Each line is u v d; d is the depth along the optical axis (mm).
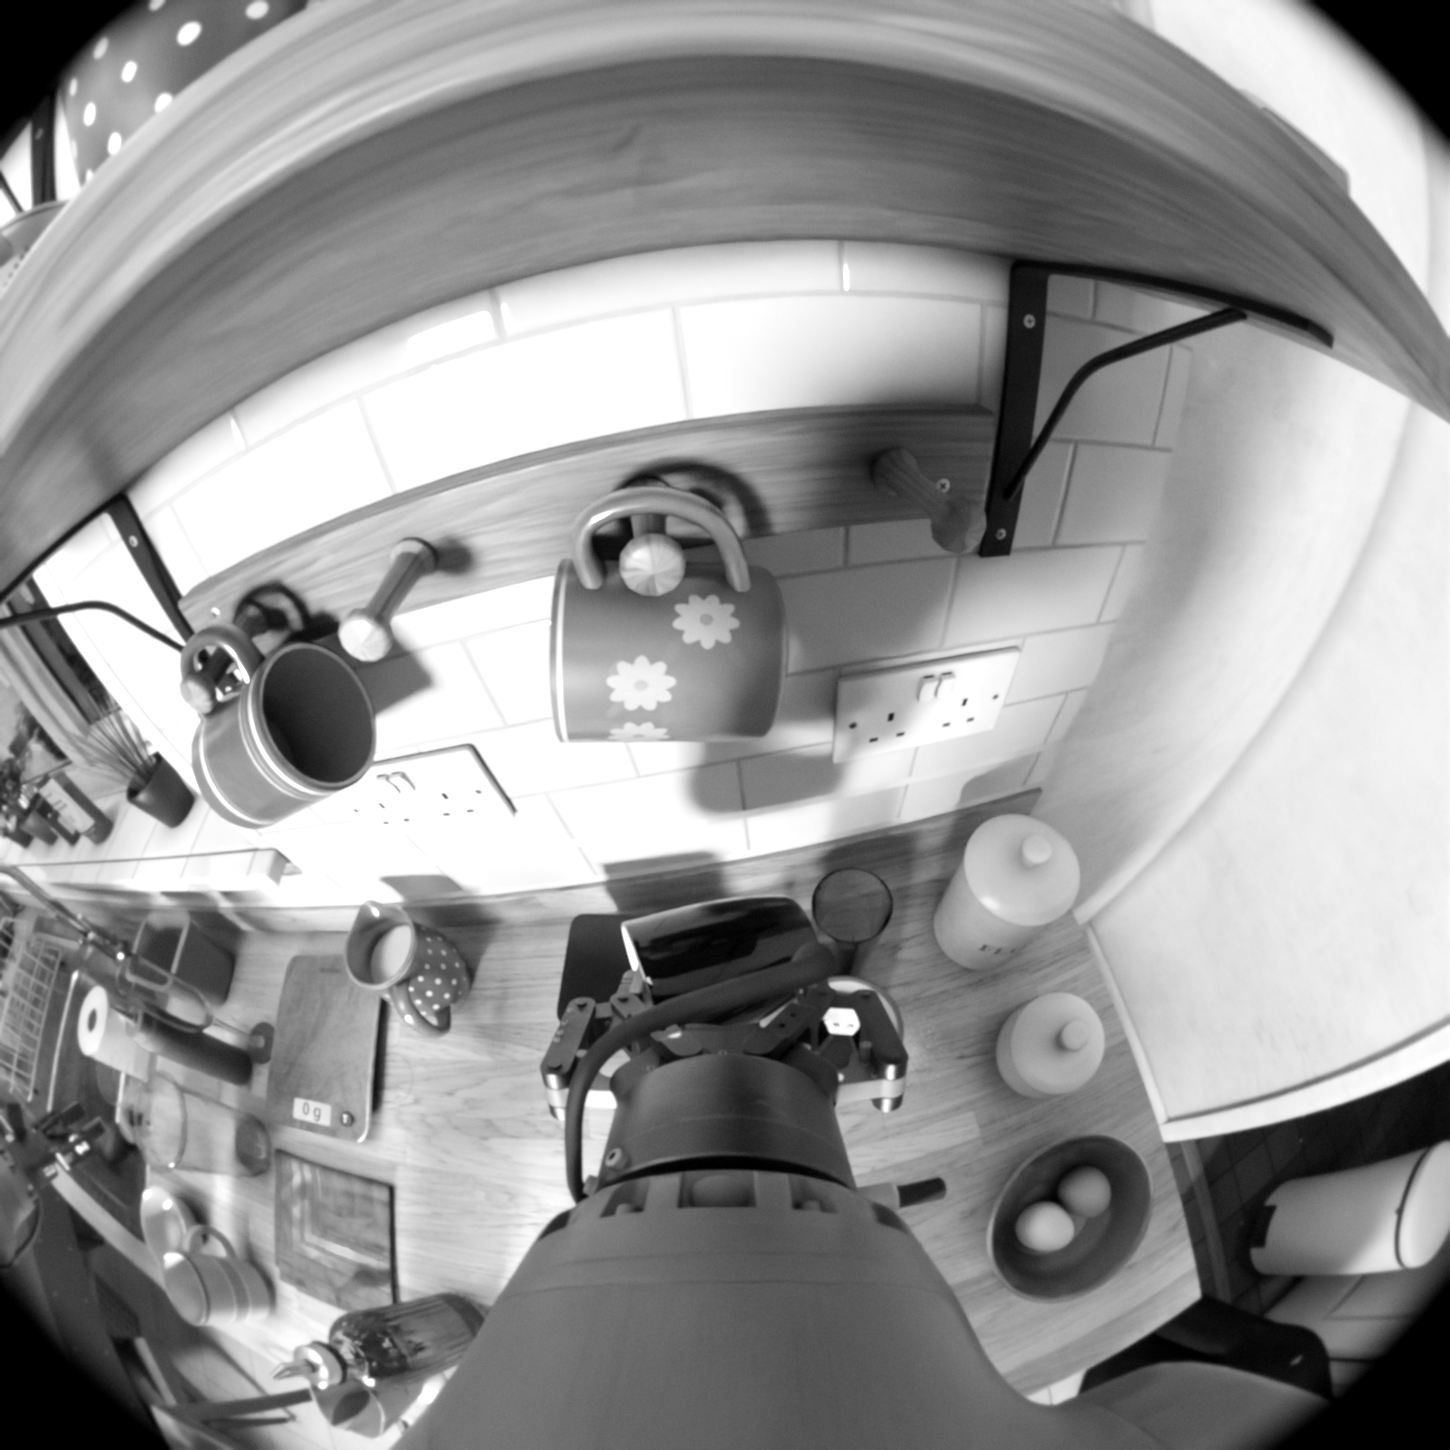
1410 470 205
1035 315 182
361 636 168
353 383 169
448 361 175
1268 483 265
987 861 373
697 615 197
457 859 431
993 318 188
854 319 189
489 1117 367
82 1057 313
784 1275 50
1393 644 304
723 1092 118
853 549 278
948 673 343
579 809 405
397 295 97
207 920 481
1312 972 432
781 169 55
